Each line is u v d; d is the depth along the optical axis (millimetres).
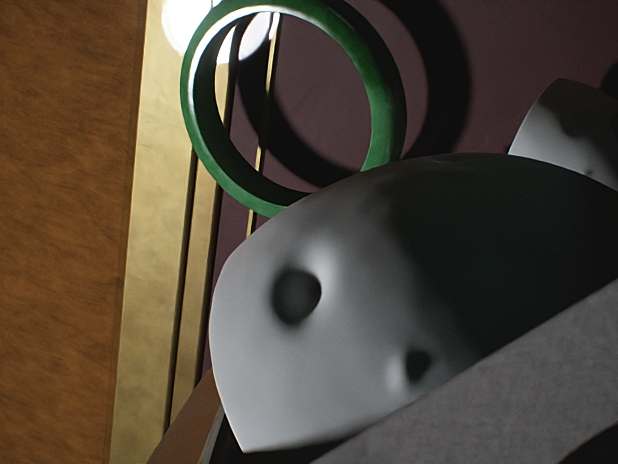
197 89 395
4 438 751
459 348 127
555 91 330
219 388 135
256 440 132
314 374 129
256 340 133
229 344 136
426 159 145
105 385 702
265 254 140
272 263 138
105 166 648
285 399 130
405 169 142
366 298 129
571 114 325
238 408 133
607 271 131
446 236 131
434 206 135
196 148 401
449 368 126
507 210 134
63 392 717
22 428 741
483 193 136
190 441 142
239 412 133
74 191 662
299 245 138
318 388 129
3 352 725
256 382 132
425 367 127
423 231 132
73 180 660
